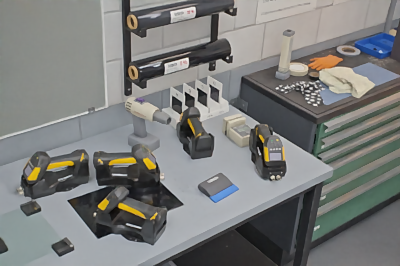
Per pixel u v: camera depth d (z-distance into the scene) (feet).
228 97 9.376
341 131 8.728
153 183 6.967
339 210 9.945
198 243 6.545
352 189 9.890
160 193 6.907
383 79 9.332
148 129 8.156
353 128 8.823
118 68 7.701
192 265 9.009
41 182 6.622
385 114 9.253
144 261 5.935
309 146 8.514
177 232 6.328
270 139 7.159
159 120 7.257
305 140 8.530
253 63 9.378
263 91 8.917
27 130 7.209
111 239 6.182
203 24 8.298
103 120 7.949
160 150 7.710
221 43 8.229
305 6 9.513
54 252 5.976
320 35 10.159
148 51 7.889
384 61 9.956
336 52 10.200
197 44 8.118
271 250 10.124
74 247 6.051
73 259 5.902
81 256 5.944
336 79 9.060
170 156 7.599
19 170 7.166
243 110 9.485
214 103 8.574
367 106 8.862
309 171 7.466
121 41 7.531
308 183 7.312
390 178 10.640
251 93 9.188
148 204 6.718
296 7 9.382
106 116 7.950
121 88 7.889
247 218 6.952
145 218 6.288
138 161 6.826
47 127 7.423
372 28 11.081
